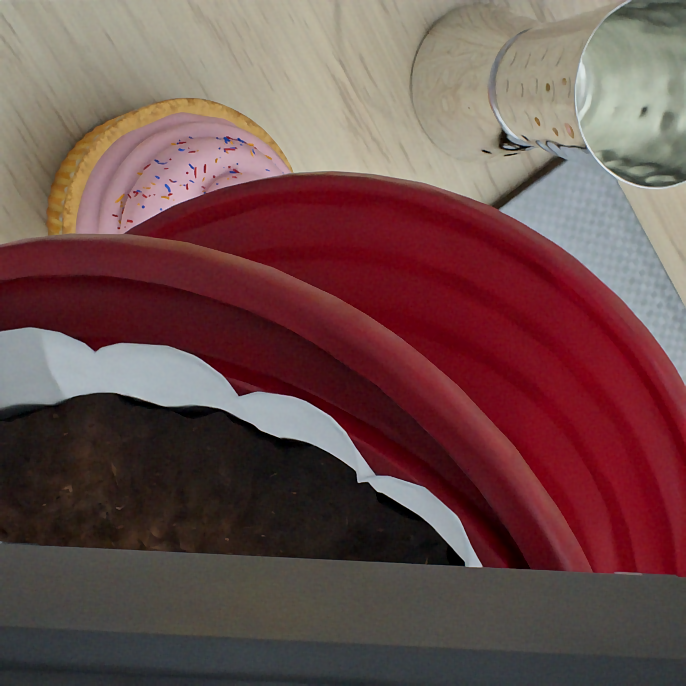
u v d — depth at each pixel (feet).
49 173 1.675
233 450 0.762
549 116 1.586
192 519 0.761
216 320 0.729
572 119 1.548
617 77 1.709
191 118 1.603
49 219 1.669
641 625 0.516
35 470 0.786
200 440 0.766
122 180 1.560
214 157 1.559
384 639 0.495
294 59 1.747
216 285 0.709
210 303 0.728
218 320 0.729
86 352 0.710
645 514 0.946
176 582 0.533
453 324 0.959
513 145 1.745
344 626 0.503
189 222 0.989
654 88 1.670
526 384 0.955
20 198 1.668
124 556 0.554
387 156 1.794
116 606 0.510
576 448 0.955
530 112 1.621
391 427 0.714
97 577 0.533
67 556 0.551
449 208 0.940
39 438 0.788
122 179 1.560
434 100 1.768
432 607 0.522
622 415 0.936
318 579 0.542
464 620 0.513
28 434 0.792
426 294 0.961
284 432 0.724
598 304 0.925
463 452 0.691
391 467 0.700
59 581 0.528
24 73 1.655
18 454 0.790
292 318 0.702
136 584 0.529
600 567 0.962
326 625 0.503
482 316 0.954
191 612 0.508
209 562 0.552
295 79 1.750
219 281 0.709
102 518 0.772
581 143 1.545
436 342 0.969
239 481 0.761
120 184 1.560
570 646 0.497
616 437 0.944
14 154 1.661
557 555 0.687
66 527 0.778
